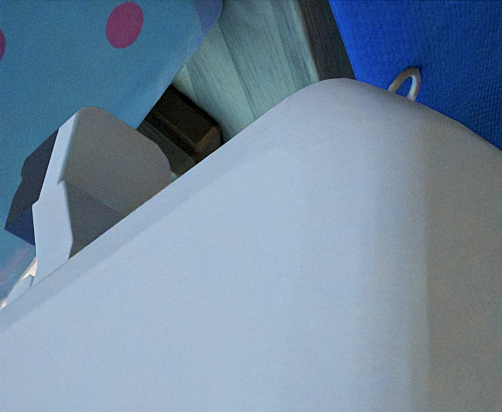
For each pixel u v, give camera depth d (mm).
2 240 300
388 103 72
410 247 62
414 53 343
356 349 58
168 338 74
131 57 310
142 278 82
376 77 333
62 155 141
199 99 478
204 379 68
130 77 314
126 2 301
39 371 88
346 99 74
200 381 68
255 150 78
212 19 343
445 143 70
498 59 423
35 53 286
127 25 303
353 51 314
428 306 60
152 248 83
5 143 287
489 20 381
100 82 304
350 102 73
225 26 369
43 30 287
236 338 67
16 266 315
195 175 85
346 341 59
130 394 74
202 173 84
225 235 75
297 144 73
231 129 480
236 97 431
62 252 119
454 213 66
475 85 425
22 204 145
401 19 325
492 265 67
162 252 81
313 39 328
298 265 65
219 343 68
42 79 289
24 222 144
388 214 63
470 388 59
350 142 69
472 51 387
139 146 152
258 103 416
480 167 72
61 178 138
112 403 76
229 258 73
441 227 65
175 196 85
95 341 83
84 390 80
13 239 304
